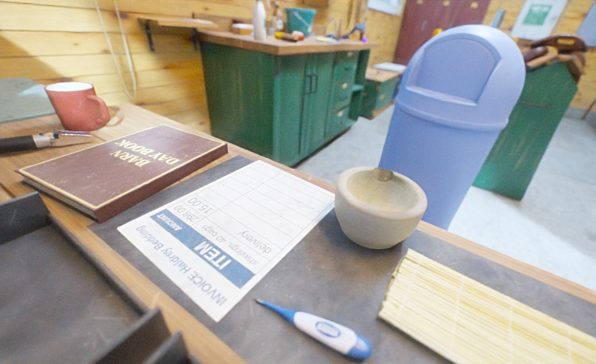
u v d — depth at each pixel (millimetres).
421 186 1108
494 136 995
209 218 367
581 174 2443
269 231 357
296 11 1818
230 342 232
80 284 260
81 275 269
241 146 1693
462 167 1033
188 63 1486
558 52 1775
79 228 329
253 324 248
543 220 1725
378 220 301
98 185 370
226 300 266
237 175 472
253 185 450
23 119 619
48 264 276
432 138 998
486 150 1025
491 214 1724
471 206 1783
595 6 3772
